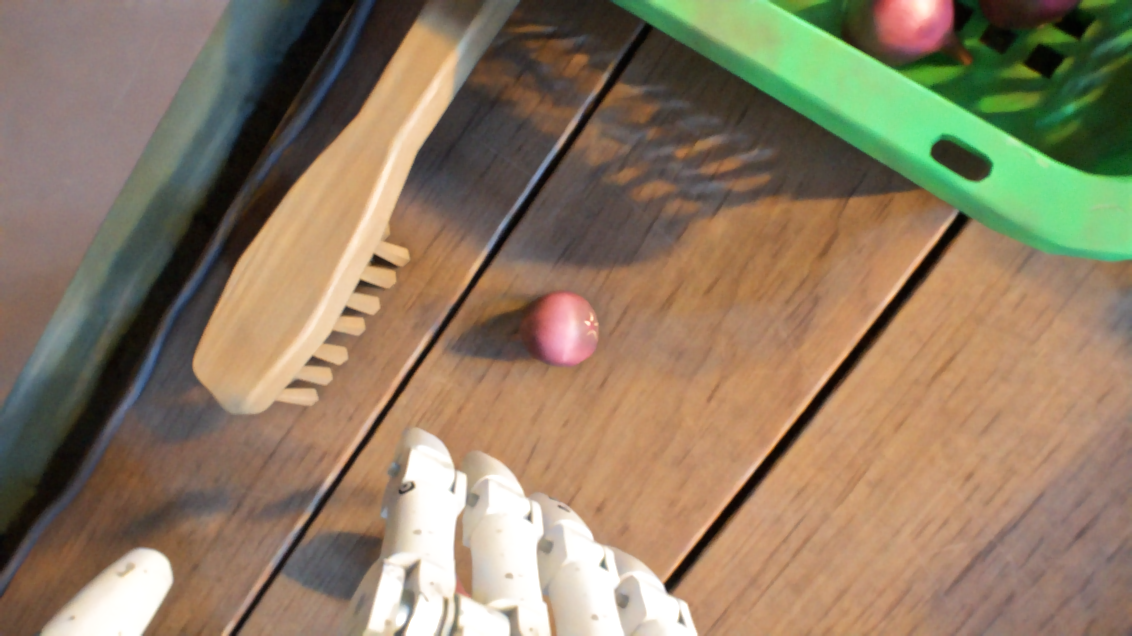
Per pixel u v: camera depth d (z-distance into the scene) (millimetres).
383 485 281
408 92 247
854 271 225
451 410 273
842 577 219
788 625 224
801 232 232
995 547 205
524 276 266
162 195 356
